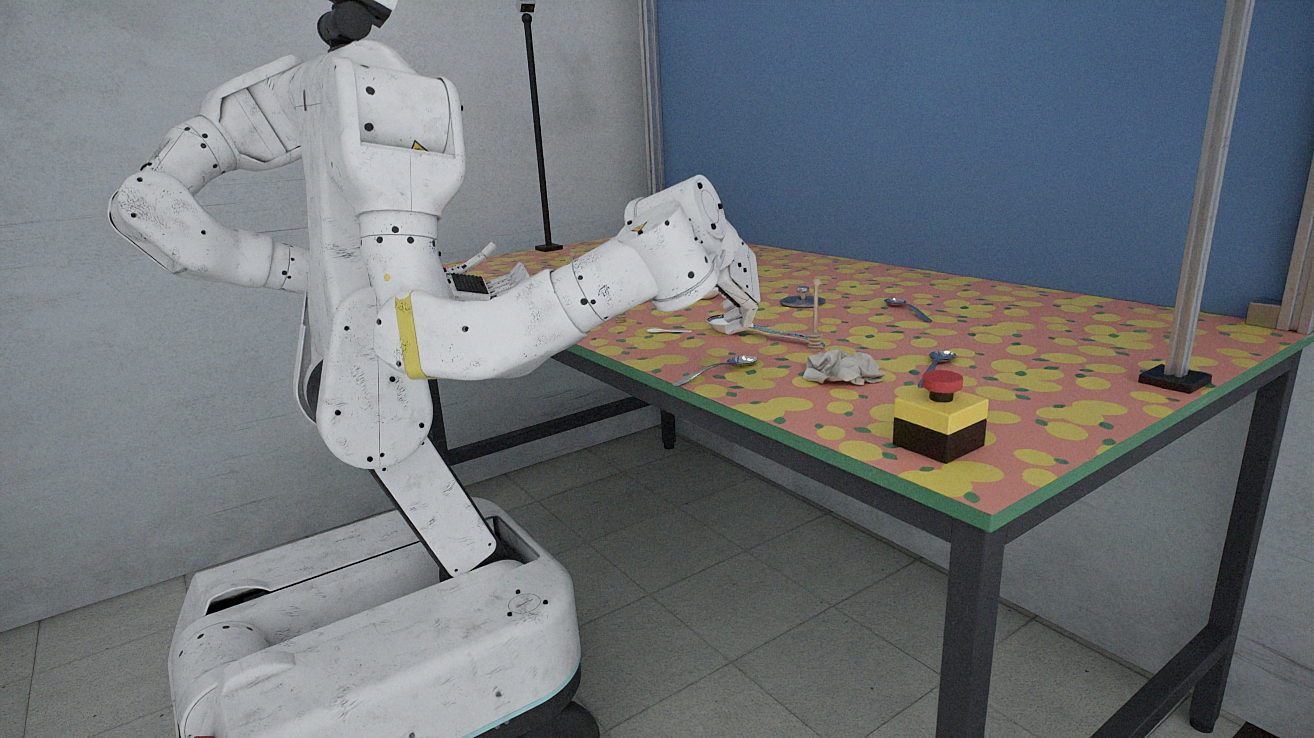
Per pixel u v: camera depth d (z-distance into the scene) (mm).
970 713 767
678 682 1548
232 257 1143
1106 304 1326
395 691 1043
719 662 1598
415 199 849
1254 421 1188
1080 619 1609
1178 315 928
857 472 800
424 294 818
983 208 1524
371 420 1084
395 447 1113
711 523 2139
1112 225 1335
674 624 1724
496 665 1126
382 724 1041
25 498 1787
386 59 919
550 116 2311
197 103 1799
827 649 1620
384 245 842
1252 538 1227
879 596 1785
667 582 1880
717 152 2134
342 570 1315
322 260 1062
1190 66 1190
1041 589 1671
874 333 1229
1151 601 1477
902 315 1324
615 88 2413
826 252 1889
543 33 2238
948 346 1145
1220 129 852
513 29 2185
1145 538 1460
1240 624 1355
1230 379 960
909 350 1136
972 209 1544
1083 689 1475
